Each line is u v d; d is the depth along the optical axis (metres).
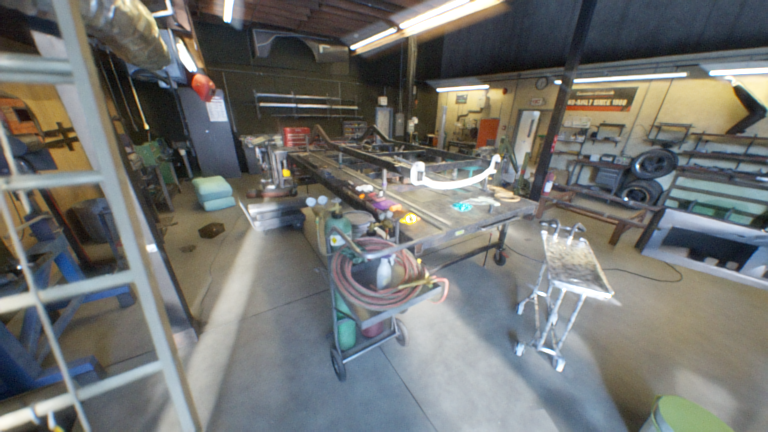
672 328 2.376
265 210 3.818
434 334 2.244
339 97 8.265
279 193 5.512
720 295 2.853
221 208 4.810
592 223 4.739
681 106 4.969
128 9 1.175
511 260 3.434
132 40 1.281
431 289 1.511
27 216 1.859
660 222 2.160
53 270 2.824
